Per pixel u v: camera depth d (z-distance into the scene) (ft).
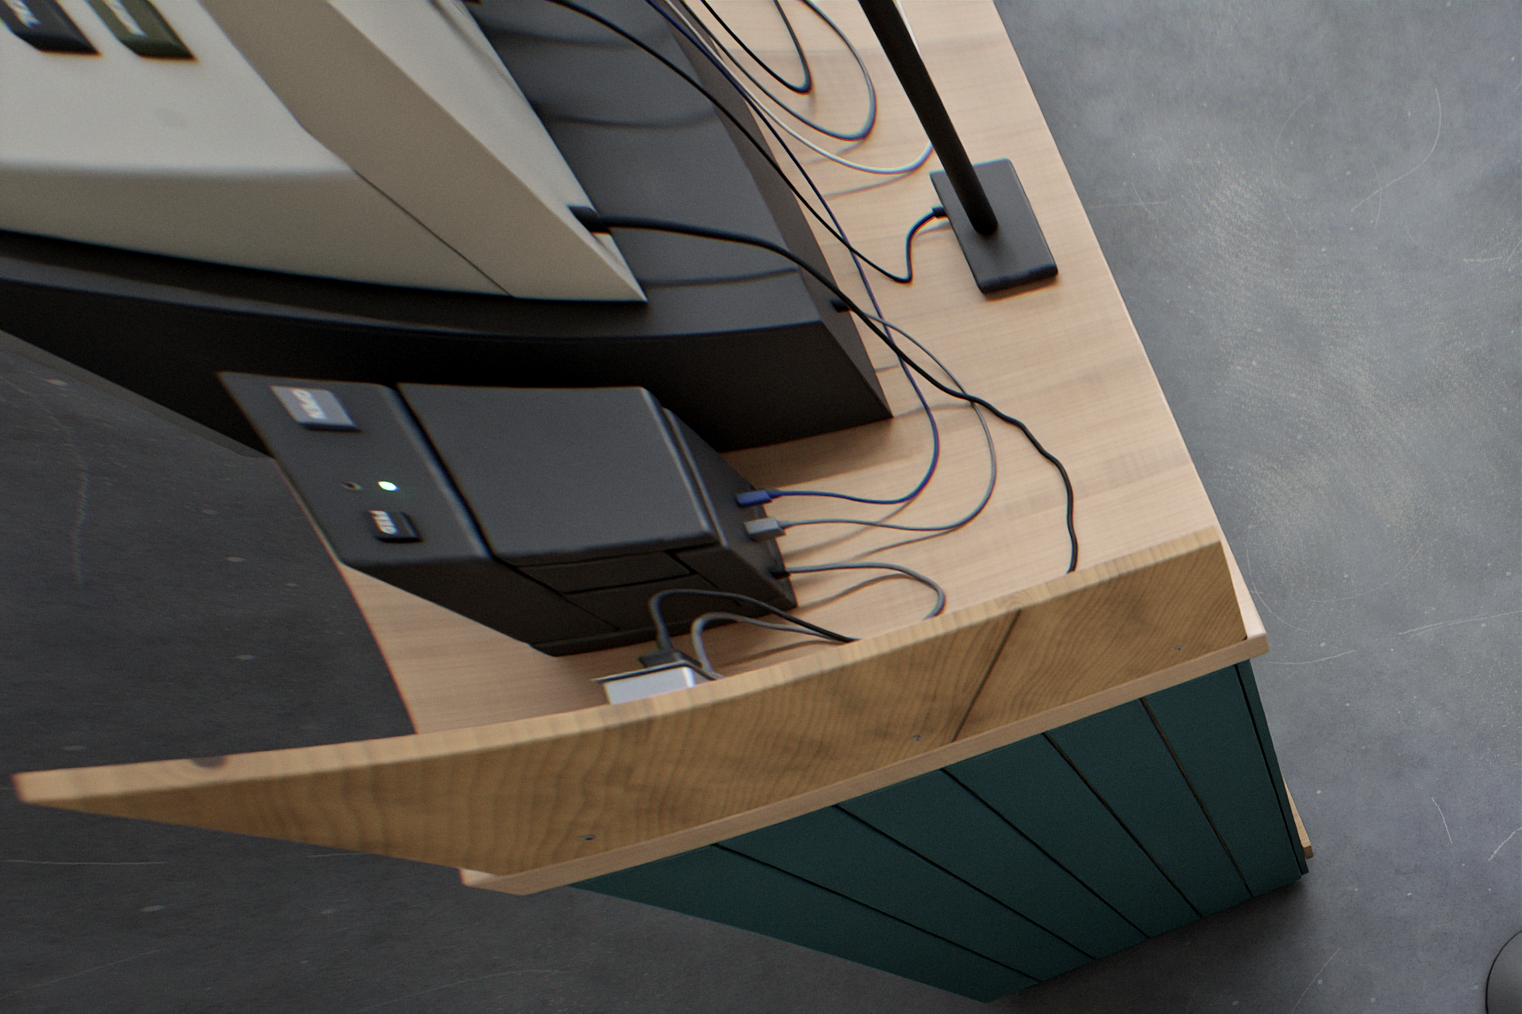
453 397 2.826
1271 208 7.675
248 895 5.961
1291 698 6.337
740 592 2.953
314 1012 5.766
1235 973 5.743
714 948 5.827
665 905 3.213
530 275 2.892
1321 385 7.156
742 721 2.500
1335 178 7.758
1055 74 7.991
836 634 2.932
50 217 2.840
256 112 2.783
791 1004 5.714
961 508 3.216
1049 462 3.275
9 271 2.857
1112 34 8.102
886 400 3.322
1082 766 3.399
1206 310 7.379
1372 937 5.807
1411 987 5.706
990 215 3.464
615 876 2.969
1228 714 3.469
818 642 3.056
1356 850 5.989
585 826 2.703
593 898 5.933
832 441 3.293
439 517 2.725
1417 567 6.654
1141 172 7.766
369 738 6.240
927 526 3.193
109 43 2.822
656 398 3.077
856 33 3.761
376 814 2.486
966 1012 5.685
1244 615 3.083
